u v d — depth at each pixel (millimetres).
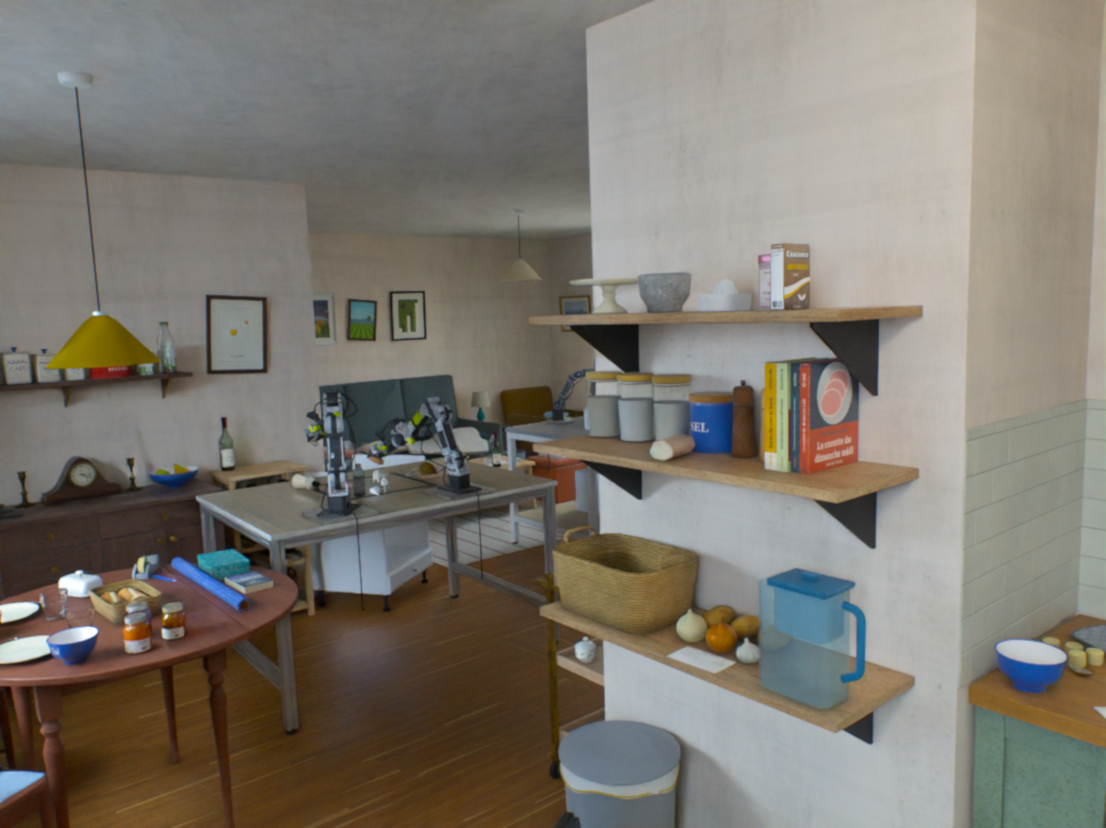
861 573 1931
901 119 1745
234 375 4872
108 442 4481
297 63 2647
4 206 4109
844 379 1831
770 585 1768
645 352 2375
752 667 1929
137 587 3012
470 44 2519
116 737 3580
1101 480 2112
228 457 4761
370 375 8512
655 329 2336
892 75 1749
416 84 2939
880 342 1834
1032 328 1888
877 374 1842
